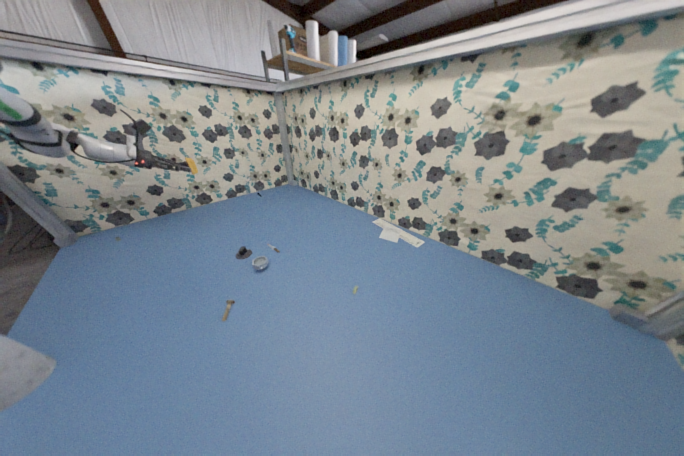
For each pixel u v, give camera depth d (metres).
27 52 0.537
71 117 0.643
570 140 0.415
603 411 0.308
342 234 0.790
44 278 0.556
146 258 0.641
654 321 0.408
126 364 0.362
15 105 0.399
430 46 0.498
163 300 0.492
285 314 0.459
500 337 0.413
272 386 0.333
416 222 0.785
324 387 0.333
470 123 0.529
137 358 0.371
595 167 0.405
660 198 0.365
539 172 0.469
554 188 0.461
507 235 0.570
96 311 0.462
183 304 0.481
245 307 0.475
